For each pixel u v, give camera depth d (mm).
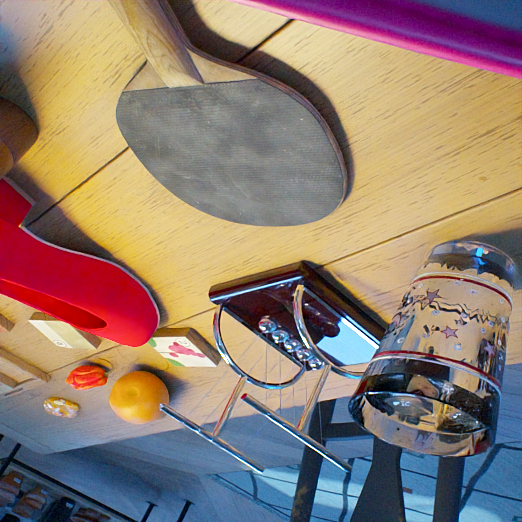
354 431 1351
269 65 483
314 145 512
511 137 467
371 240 593
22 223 748
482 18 113
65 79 556
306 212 578
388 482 1230
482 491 2738
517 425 2275
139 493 4324
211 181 580
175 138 549
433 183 520
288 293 665
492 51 107
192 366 891
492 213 525
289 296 669
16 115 593
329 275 650
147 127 548
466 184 511
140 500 4445
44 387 1121
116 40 508
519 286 580
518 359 660
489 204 519
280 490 3459
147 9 446
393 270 615
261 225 610
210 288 723
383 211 561
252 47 475
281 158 534
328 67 469
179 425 1066
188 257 700
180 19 475
